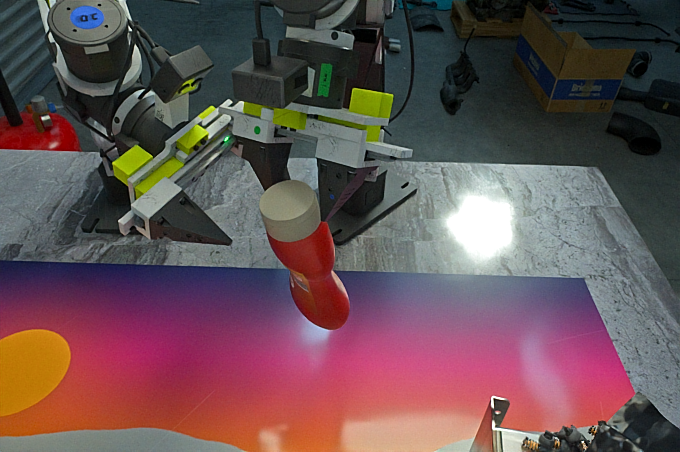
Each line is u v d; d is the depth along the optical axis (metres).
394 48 3.384
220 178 0.971
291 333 0.709
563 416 0.626
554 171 1.010
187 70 0.443
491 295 0.767
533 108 2.891
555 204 0.933
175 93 0.455
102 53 0.427
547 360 0.685
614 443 0.444
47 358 0.671
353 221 0.871
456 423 0.616
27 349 0.681
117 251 0.821
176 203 0.466
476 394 0.645
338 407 0.628
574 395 0.647
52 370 0.658
